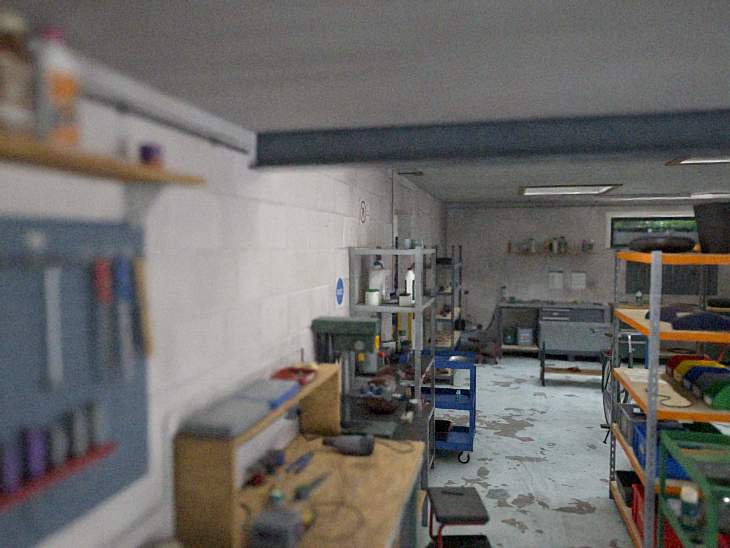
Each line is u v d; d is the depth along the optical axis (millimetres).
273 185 2505
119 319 1473
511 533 3531
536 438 5251
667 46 1260
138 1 1023
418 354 3675
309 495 2138
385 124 2082
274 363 2541
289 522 1765
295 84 1557
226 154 2078
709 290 8637
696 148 1937
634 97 1699
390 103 1776
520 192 7251
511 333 9036
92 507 1384
